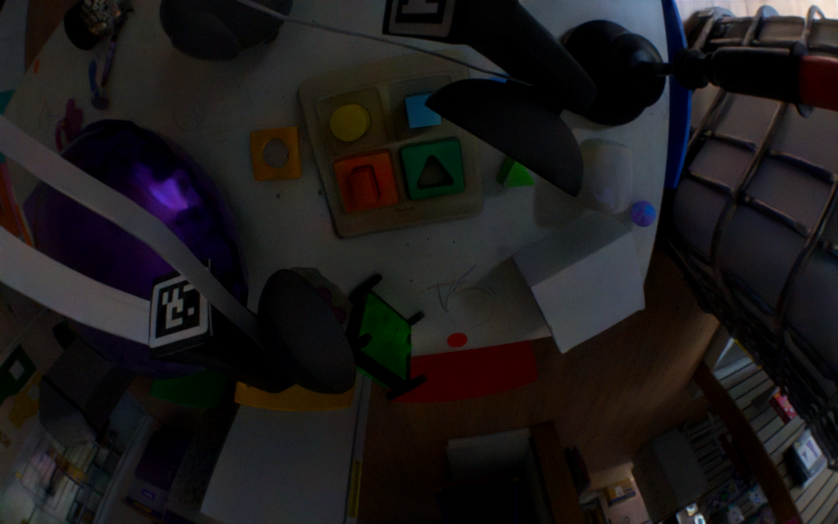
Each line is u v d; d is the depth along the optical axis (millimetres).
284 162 308
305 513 576
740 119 422
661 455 1956
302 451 711
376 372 311
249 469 547
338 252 370
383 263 380
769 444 817
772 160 333
